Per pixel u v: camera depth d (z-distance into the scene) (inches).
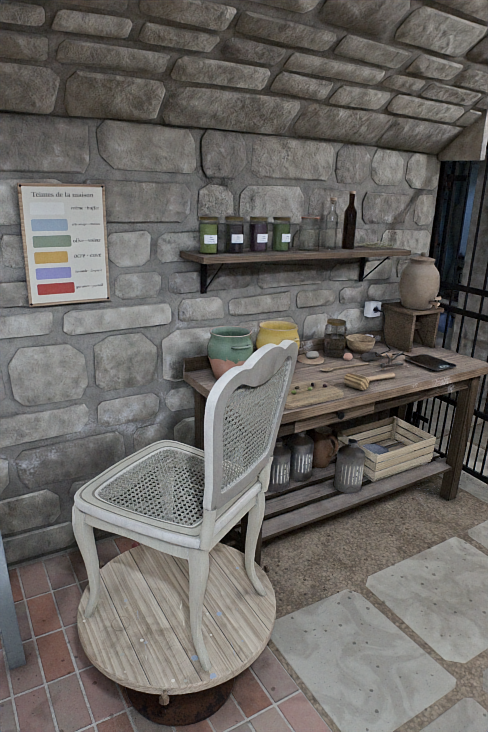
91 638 59.07
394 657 73.95
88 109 71.77
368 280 113.44
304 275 103.01
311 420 84.08
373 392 86.88
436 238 119.69
